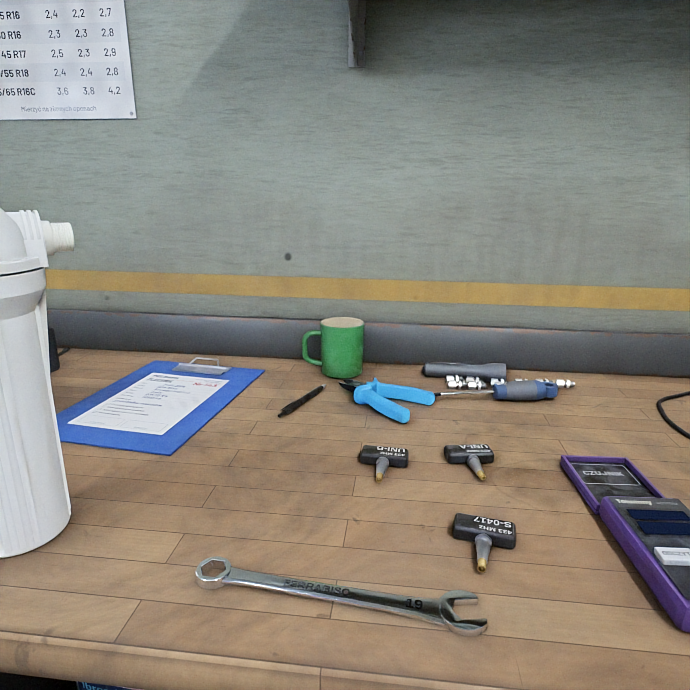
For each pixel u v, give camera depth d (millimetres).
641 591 428
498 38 820
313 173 914
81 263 1016
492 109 851
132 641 375
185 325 1004
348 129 886
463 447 633
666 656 368
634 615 404
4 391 419
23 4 884
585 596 422
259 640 378
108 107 918
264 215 946
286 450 652
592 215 882
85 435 678
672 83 811
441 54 836
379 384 805
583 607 411
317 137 896
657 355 916
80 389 839
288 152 909
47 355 469
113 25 877
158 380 872
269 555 465
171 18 866
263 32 856
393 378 905
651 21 790
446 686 346
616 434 705
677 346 907
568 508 539
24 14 889
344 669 356
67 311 1026
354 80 862
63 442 665
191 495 554
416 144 880
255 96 887
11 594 417
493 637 382
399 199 910
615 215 877
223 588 426
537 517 524
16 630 384
